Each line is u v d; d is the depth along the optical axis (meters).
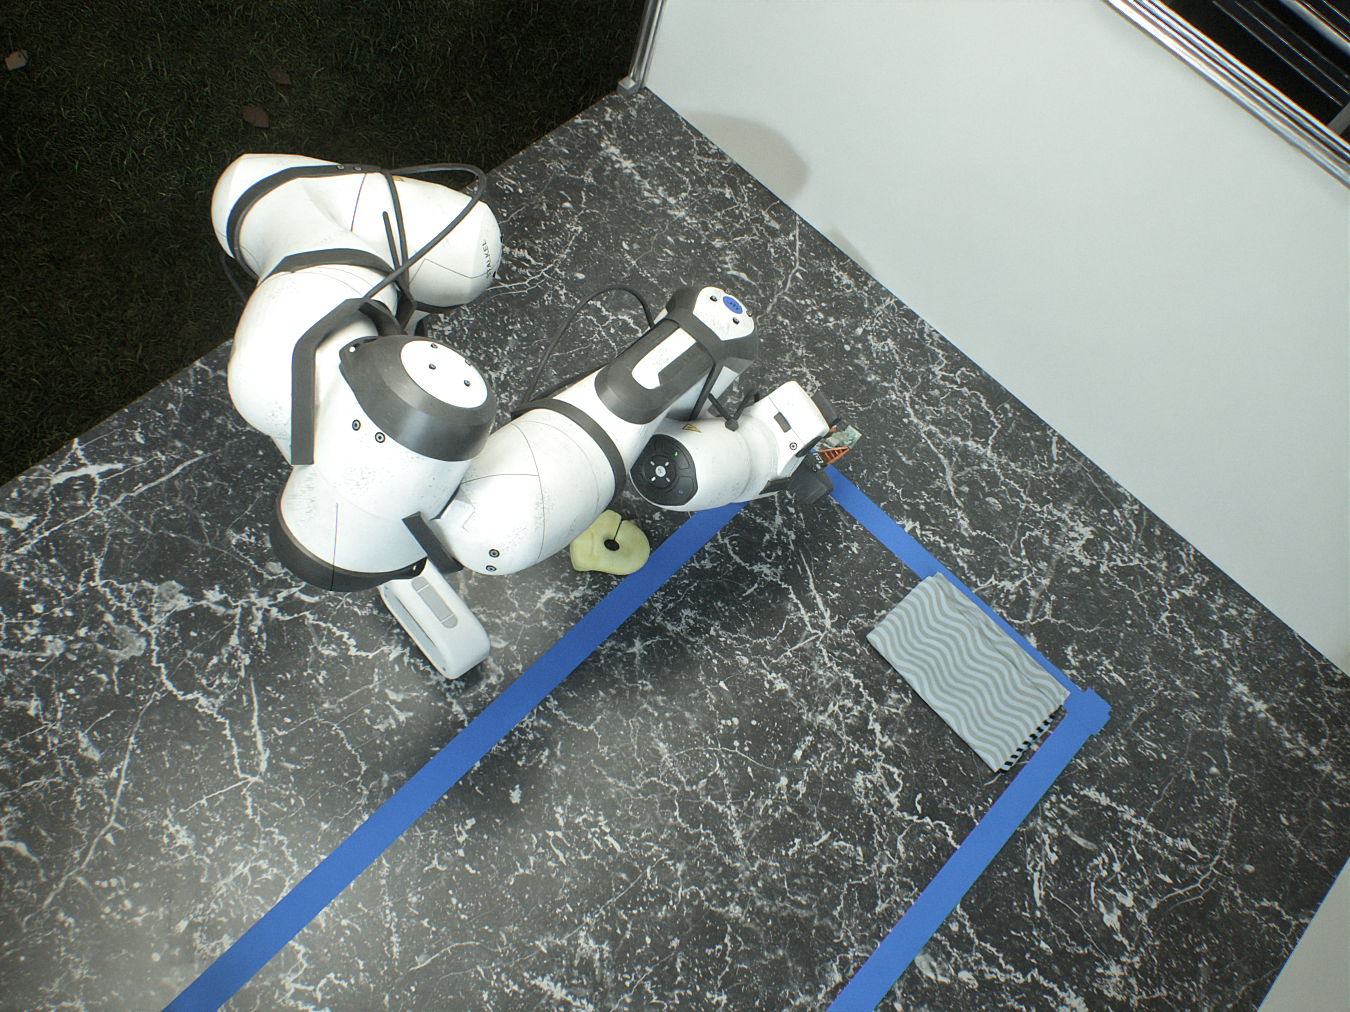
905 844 1.454
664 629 1.512
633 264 1.742
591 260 1.730
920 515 1.655
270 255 1.145
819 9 1.602
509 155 2.776
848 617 1.568
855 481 1.658
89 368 2.354
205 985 1.247
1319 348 1.426
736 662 1.511
